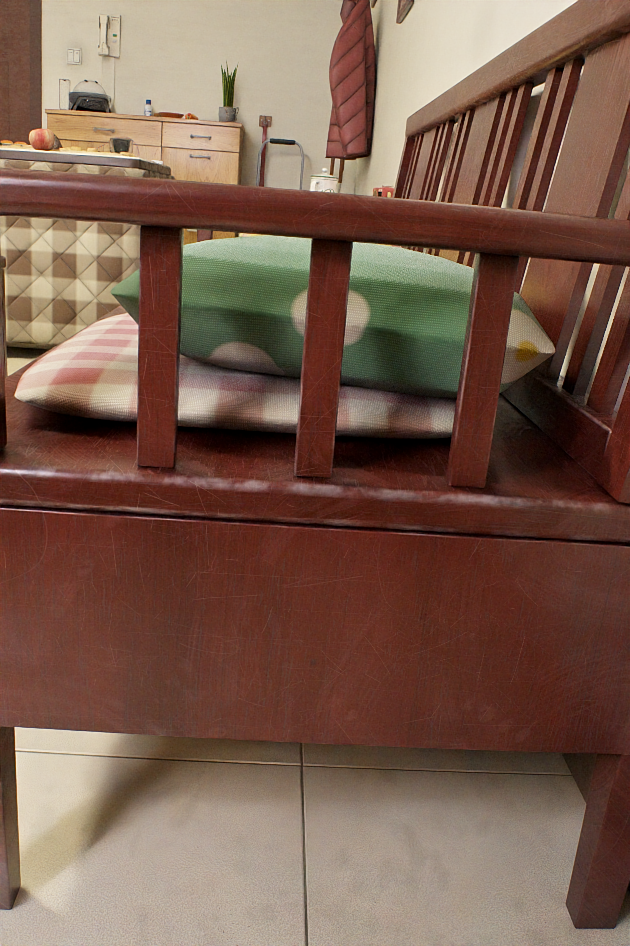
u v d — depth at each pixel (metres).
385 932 0.703
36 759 0.882
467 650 0.618
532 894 0.756
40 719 0.625
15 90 4.524
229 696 0.623
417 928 0.710
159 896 0.721
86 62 4.430
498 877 0.774
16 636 0.601
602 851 0.690
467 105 1.396
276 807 0.844
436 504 0.578
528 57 1.028
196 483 0.568
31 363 0.880
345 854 0.789
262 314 0.631
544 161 0.940
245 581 0.592
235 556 0.586
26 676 0.612
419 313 0.627
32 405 0.715
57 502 0.568
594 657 0.624
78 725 0.627
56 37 4.383
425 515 0.581
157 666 0.613
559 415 0.726
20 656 0.606
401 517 0.581
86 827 0.793
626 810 0.676
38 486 0.564
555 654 0.622
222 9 4.370
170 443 0.576
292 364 0.667
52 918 0.687
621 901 0.710
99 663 0.610
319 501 0.575
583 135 0.825
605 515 0.586
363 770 0.912
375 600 0.601
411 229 0.511
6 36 4.432
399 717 0.635
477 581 0.599
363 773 0.907
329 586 0.596
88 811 0.815
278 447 0.653
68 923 0.684
